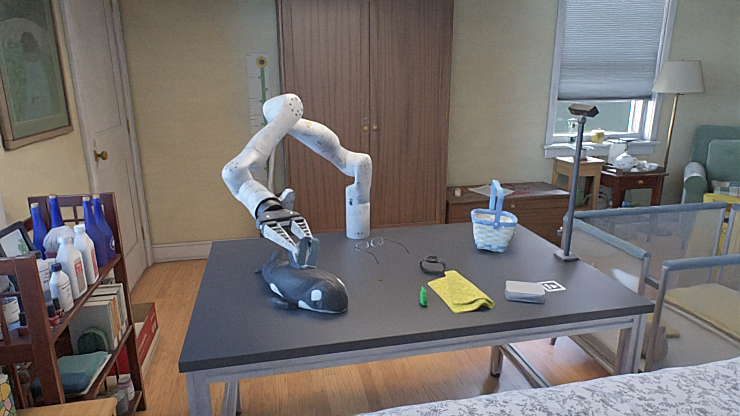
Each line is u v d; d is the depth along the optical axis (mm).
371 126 3081
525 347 2474
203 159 3513
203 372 1091
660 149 4305
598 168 3821
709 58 4162
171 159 3467
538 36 3792
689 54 4112
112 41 3040
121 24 3178
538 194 3651
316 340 1145
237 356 1088
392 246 1763
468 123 3863
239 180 1255
